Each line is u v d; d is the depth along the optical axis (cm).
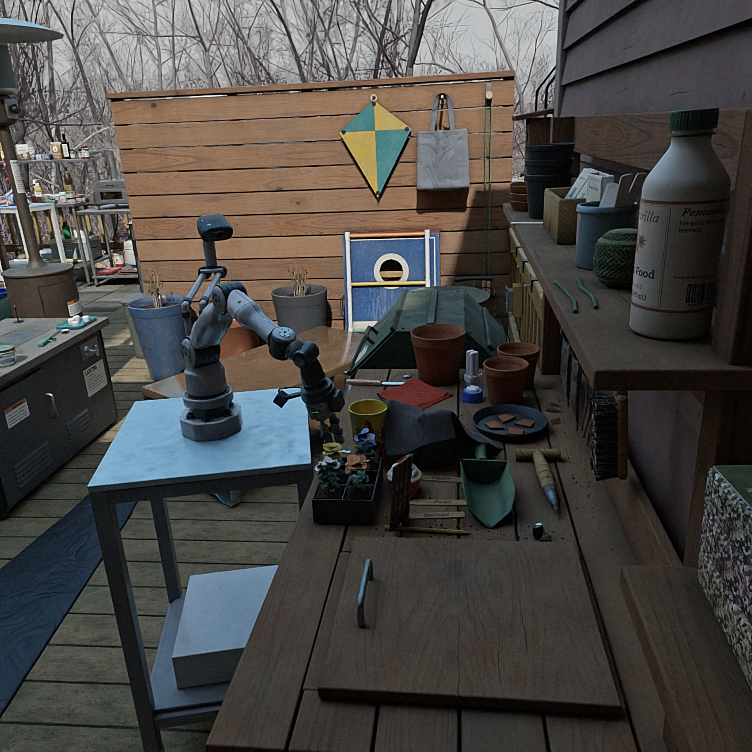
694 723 35.6
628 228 83.3
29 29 382.8
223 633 174.2
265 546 264.5
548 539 111.8
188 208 439.3
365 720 79.8
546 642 87.4
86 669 208.9
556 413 159.0
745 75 79.4
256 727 79.7
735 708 36.4
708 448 61.0
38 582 250.1
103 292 716.4
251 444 155.7
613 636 90.7
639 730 77.1
